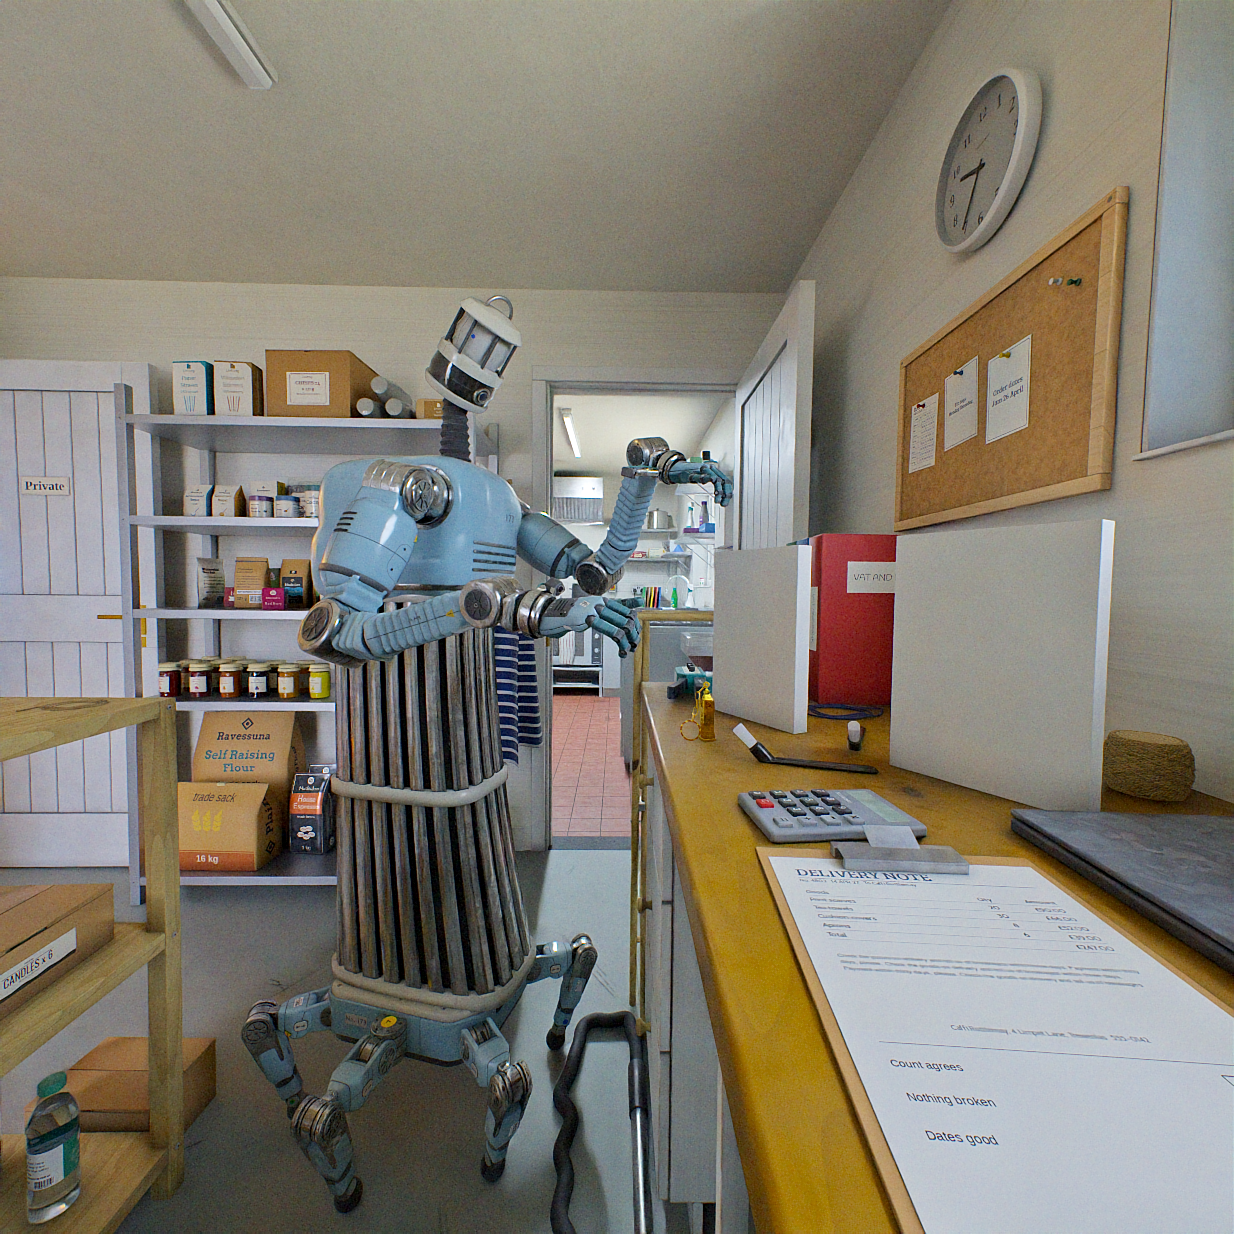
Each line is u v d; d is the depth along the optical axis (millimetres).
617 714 5132
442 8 1225
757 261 2136
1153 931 389
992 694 641
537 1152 1152
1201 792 663
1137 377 759
